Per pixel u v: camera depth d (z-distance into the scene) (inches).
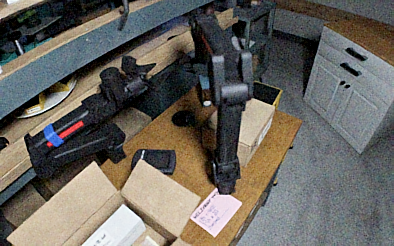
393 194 56.82
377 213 53.58
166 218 22.70
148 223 26.12
